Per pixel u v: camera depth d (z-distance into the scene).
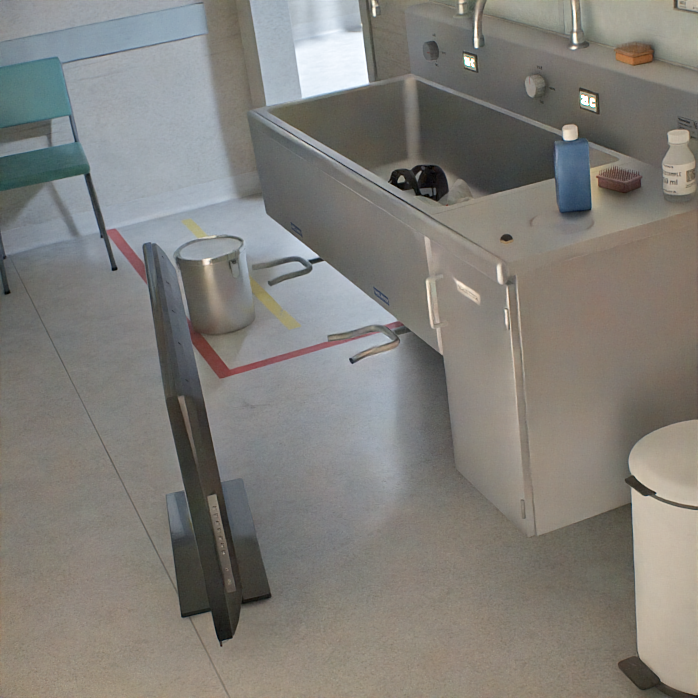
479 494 3.331
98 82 5.549
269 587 3.059
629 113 2.759
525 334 2.407
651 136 2.704
